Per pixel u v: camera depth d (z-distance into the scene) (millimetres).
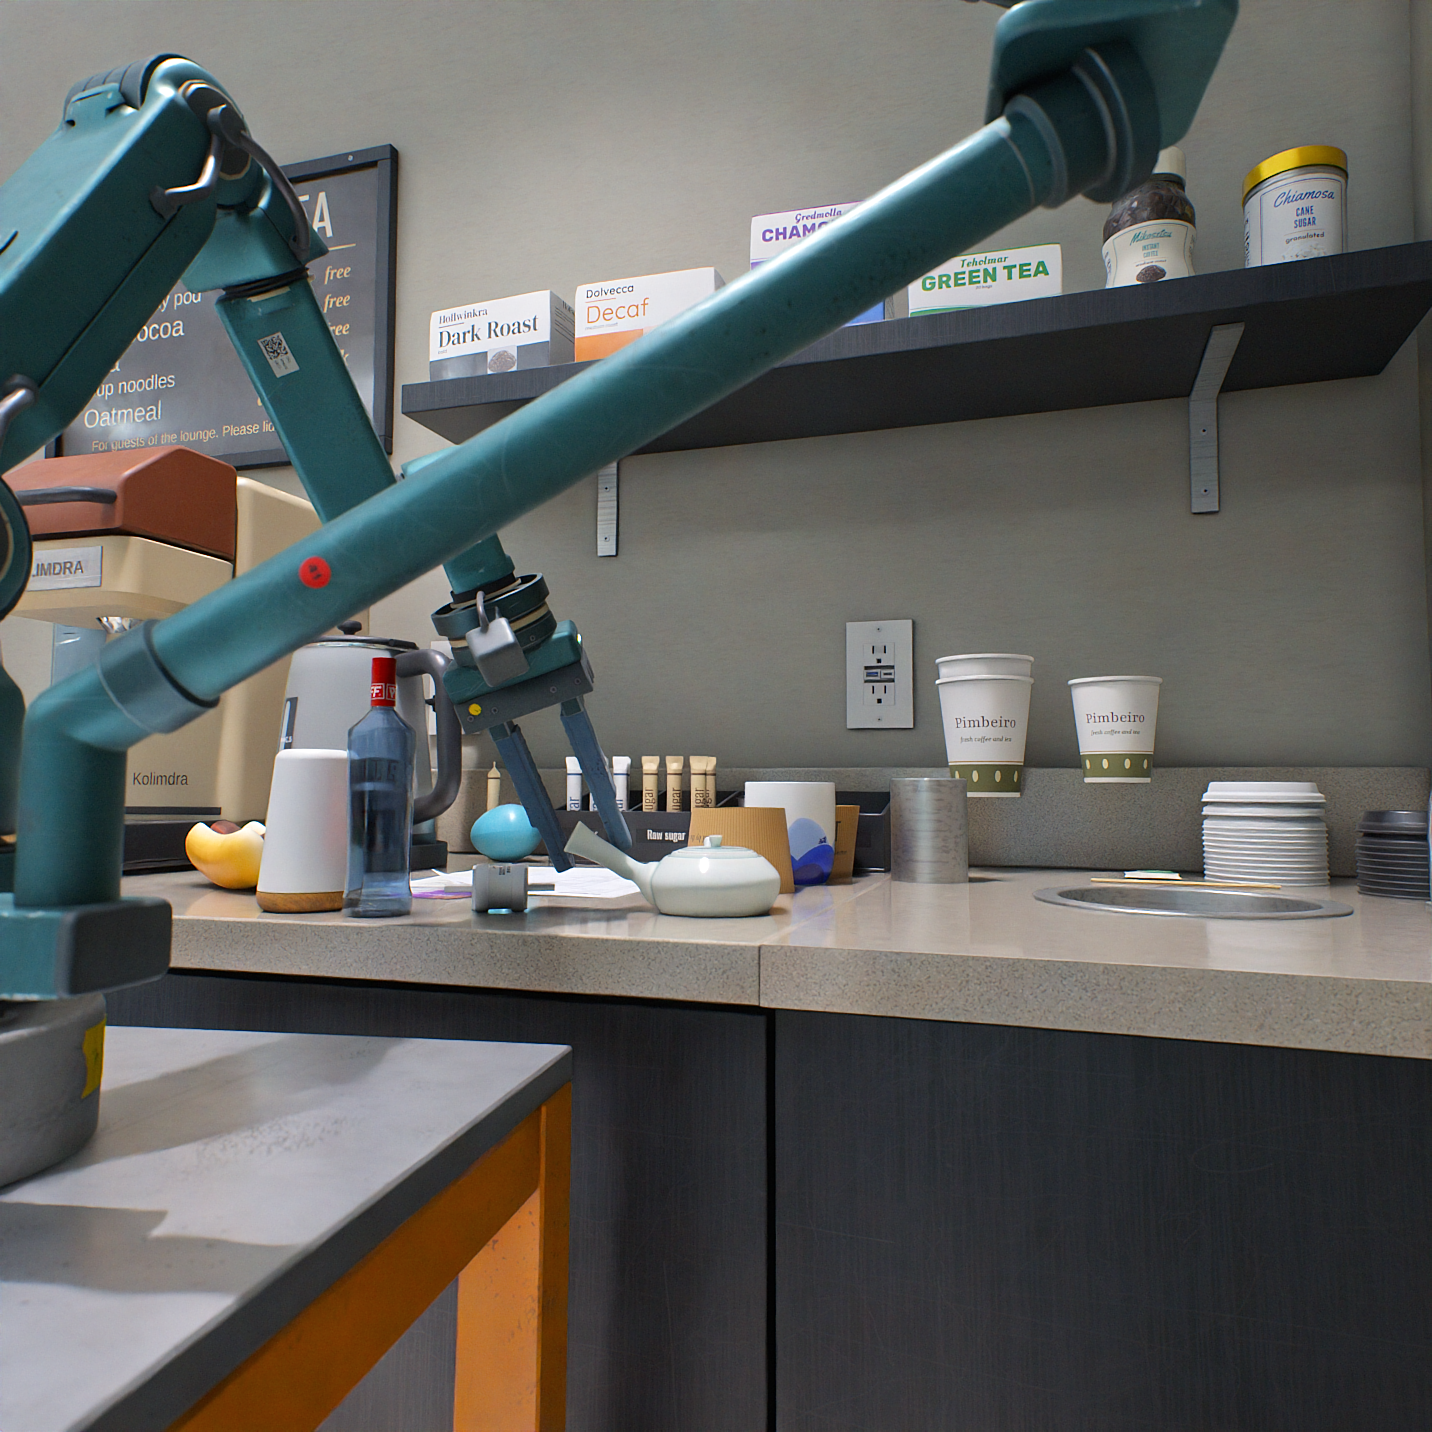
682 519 1216
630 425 297
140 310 424
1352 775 970
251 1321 259
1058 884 862
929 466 1131
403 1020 600
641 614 1223
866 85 1185
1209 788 926
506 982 560
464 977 568
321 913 642
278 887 640
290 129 1435
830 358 966
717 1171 537
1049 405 1077
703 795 1046
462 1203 382
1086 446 1082
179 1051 492
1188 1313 467
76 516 925
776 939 534
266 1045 502
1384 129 1020
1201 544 1042
